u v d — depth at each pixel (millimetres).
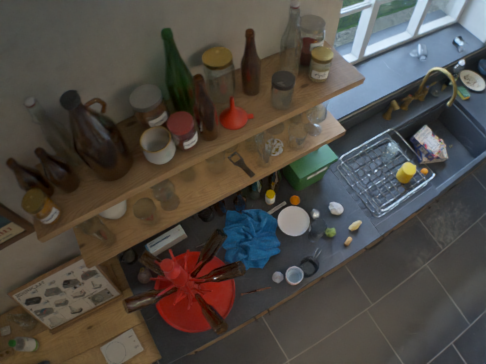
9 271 1272
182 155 918
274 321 2258
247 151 1273
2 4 543
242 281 1519
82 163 919
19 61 658
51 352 1424
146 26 777
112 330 1482
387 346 2128
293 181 1662
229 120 941
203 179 1222
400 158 1802
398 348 2115
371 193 1712
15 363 1390
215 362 2135
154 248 1543
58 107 820
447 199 2644
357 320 2231
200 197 1188
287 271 1449
